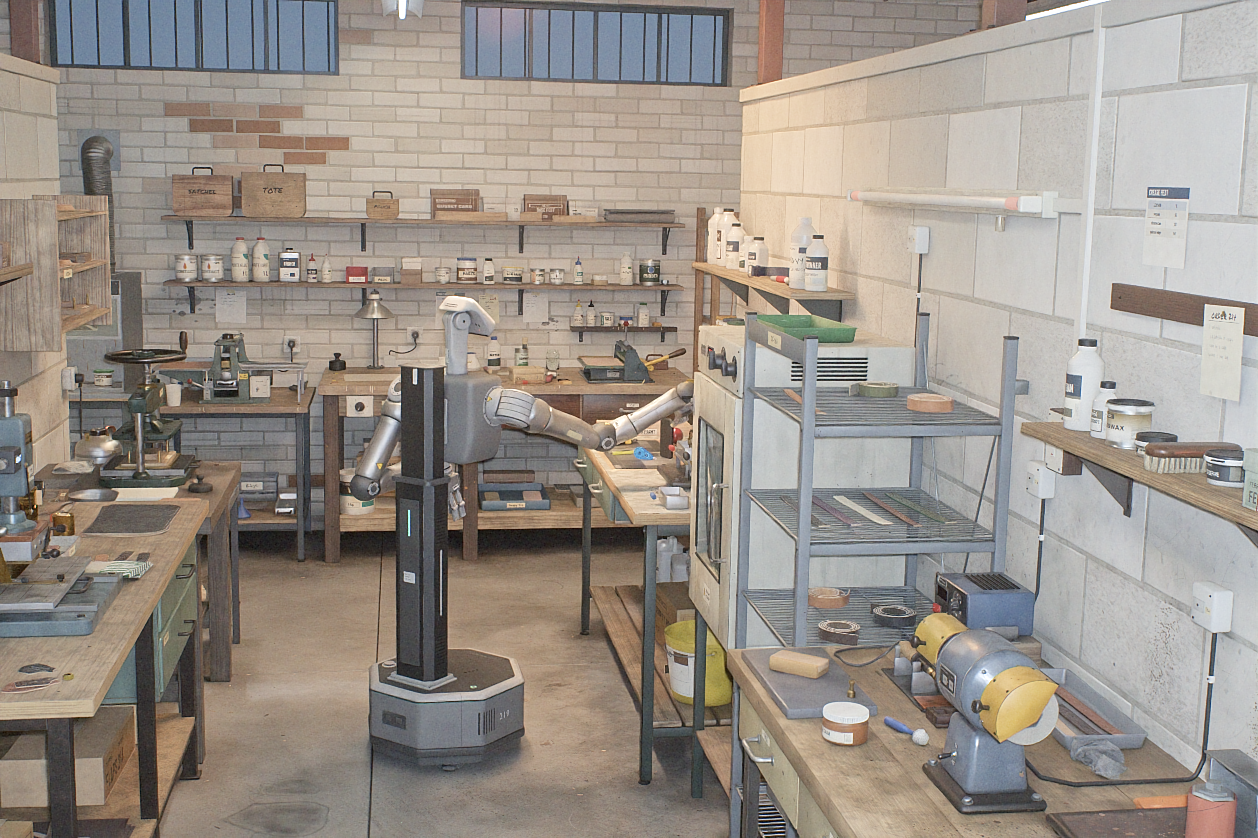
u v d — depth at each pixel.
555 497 7.657
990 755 2.405
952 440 3.707
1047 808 2.412
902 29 7.872
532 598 6.640
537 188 7.717
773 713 2.817
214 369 7.022
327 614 6.340
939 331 3.793
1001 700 2.256
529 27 7.703
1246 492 2.141
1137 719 2.780
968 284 3.600
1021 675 2.282
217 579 5.417
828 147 4.764
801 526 3.222
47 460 5.394
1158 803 2.376
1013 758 2.411
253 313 7.602
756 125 5.729
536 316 7.816
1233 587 2.459
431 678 4.692
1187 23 2.593
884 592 3.873
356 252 7.630
